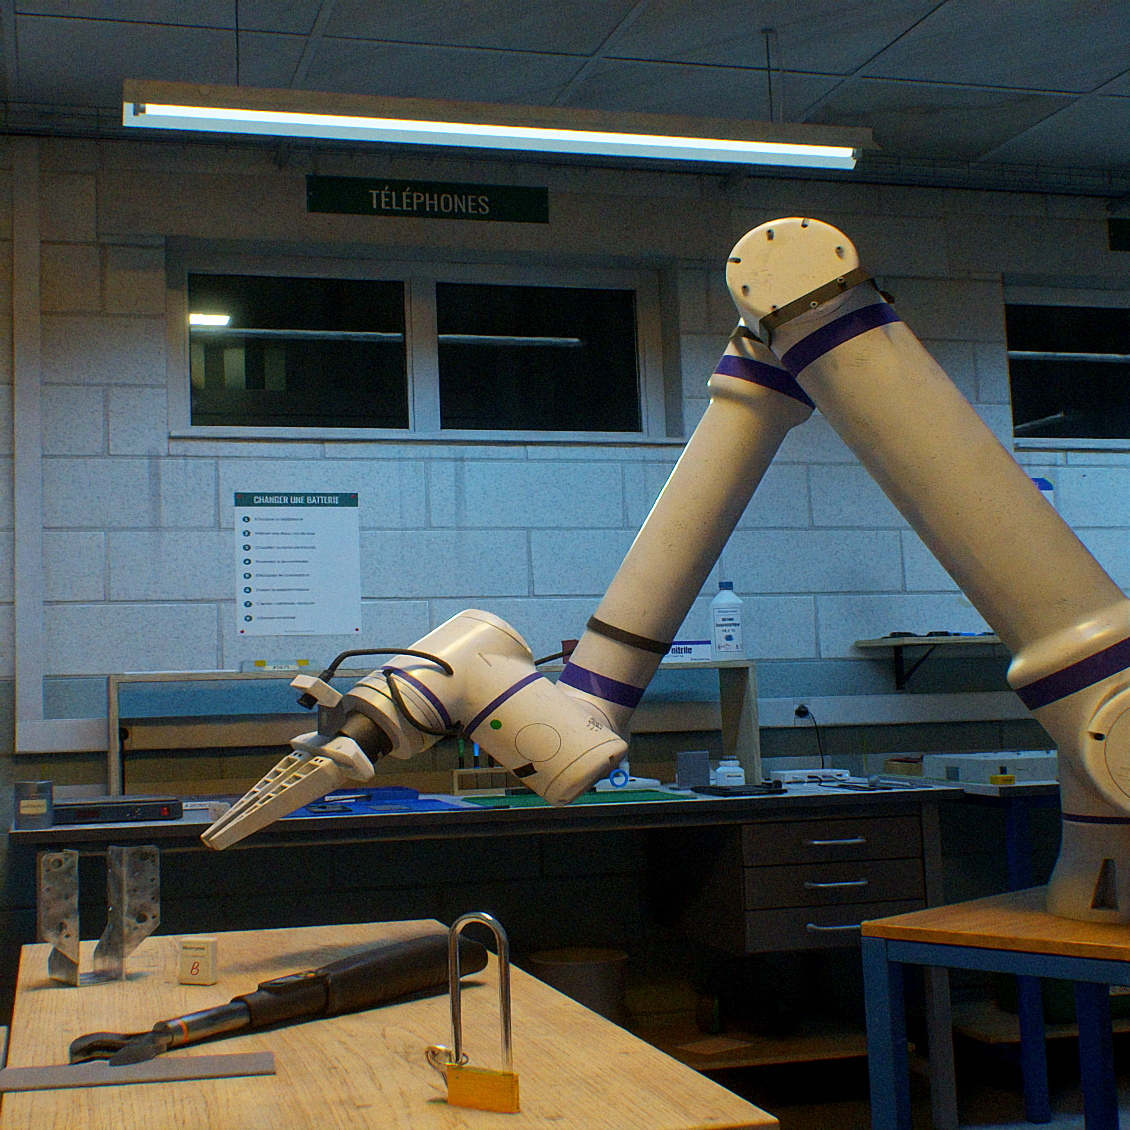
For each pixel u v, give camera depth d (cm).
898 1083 165.4
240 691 415.5
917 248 478.8
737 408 174.6
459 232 443.7
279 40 375.8
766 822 404.0
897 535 466.8
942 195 482.8
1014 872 391.9
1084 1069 195.3
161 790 406.0
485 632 165.7
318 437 425.5
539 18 367.1
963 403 158.0
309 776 156.0
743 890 373.8
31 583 402.0
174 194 425.3
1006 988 432.1
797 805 375.0
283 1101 107.8
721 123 368.5
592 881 433.0
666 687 444.1
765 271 158.1
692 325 457.9
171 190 425.2
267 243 432.5
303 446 426.5
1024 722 470.3
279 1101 107.8
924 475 155.5
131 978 156.2
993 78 411.6
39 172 413.9
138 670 409.7
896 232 477.6
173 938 181.1
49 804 337.9
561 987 388.2
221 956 167.8
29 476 404.8
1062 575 152.2
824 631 457.7
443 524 433.7
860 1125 387.7
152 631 411.6
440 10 361.3
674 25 373.1
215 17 361.9
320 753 160.0
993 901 181.2
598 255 453.5
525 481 440.7
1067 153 472.8
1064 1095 410.2
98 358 415.8
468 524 435.4
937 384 157.4
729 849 381.0
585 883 432.5
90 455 412.7
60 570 407.6
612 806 363.9
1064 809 172.1
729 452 174.3
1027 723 470.4
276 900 411.8
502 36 376.7
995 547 153.3
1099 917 164.3
